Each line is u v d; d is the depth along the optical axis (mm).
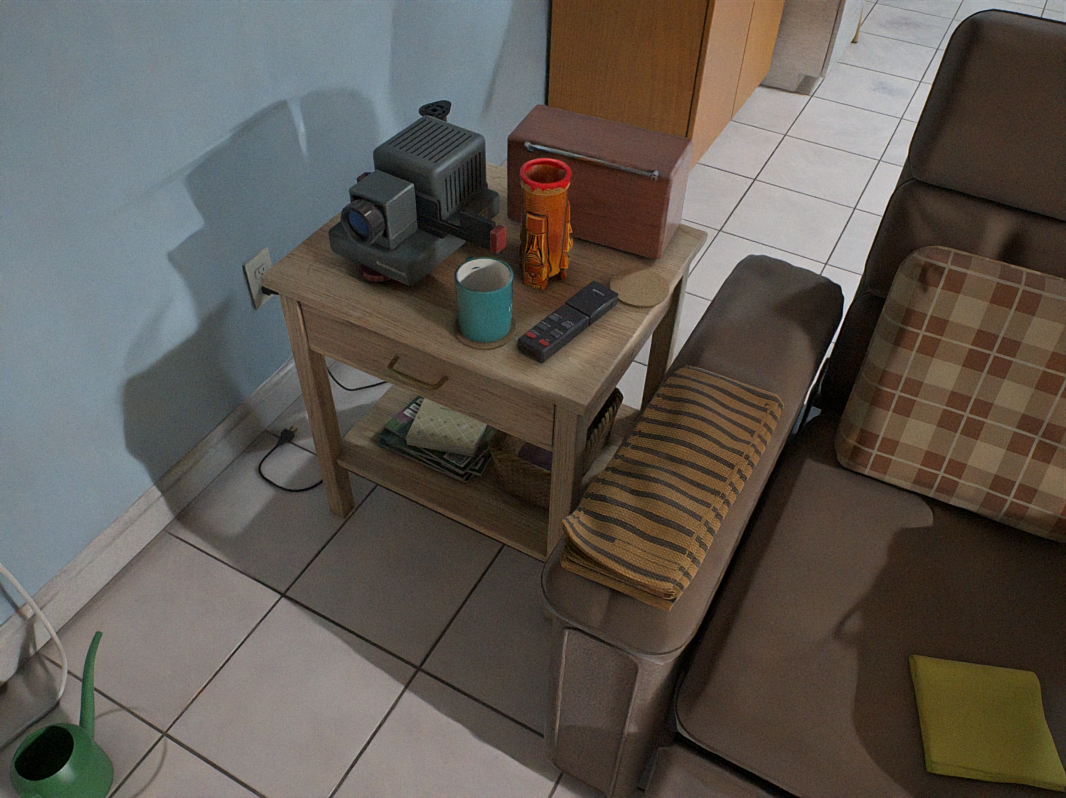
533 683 1586
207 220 1619
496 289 1298
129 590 1702
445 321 1320
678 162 1332
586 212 1409
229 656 1613
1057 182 1118
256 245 1764
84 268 1416
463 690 1575
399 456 1714
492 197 1435
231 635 1641
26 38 1195
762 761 1053
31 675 1579
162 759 1479
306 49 1687
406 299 1354
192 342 1701
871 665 1102
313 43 1698
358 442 1737
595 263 1425
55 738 1442
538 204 1270
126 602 1684
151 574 1728
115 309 1503
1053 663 1108
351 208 1274
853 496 1282
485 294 1212
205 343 1735
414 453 1704
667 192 1326
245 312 1808
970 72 1109
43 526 1536
